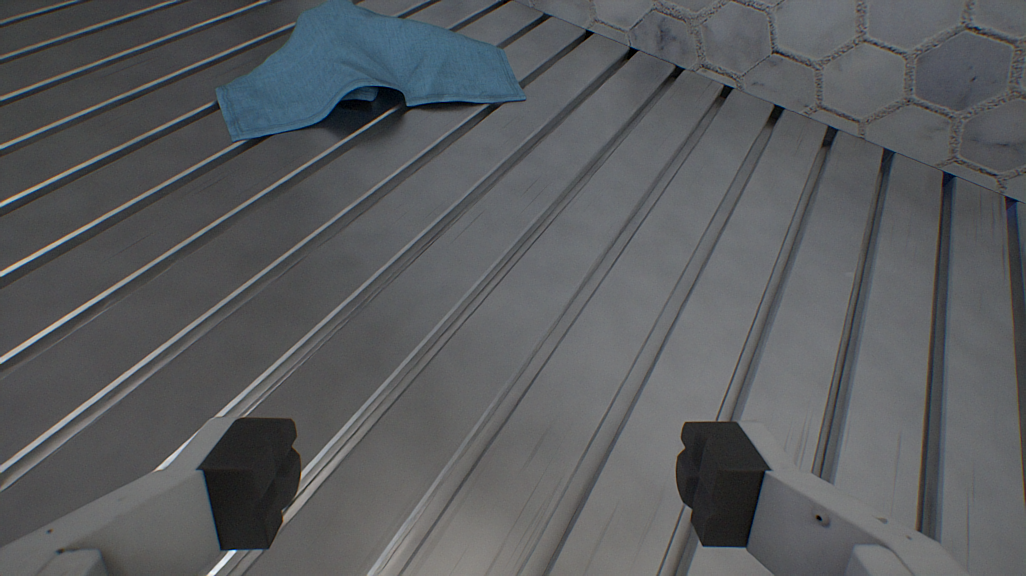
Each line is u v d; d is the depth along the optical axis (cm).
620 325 29.1
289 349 25.6
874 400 28.1
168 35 41.7
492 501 22.3
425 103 39.6
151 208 30.1
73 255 27.4
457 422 24.3
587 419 25.2
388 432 23.6
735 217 36.3
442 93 40.3
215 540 9.1
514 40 50.3
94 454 21.4
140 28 41.7
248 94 37.6
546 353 28.7
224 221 30.5
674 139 41.5
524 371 27.8
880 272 34.6
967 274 35.6
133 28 41.6
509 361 26.7
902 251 36.3
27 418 22.0
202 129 35.0
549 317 28.8
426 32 42.2
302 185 32.9
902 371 29.6
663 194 36.9
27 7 41.6
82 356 24.0
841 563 8.2
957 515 24.5
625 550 21.7
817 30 42.1
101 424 22.2
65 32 40.1
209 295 26.9
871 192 40.3
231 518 9.0
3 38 38.6
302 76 38.8
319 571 19.8
